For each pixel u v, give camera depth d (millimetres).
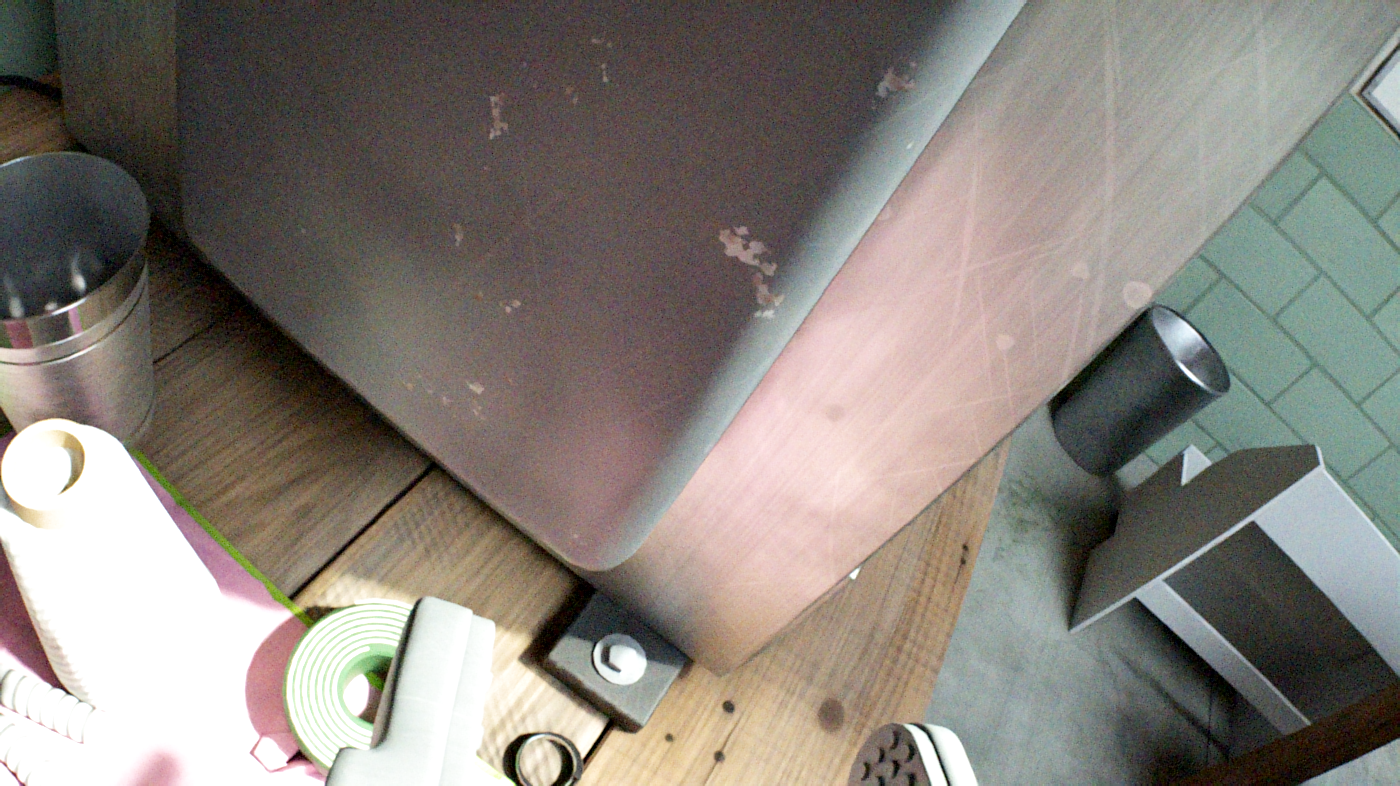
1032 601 1688
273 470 285
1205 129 119
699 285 127
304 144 154
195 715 219
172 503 258
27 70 354
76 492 147
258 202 174
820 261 120
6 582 211
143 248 202
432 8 119
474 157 133
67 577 151
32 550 143
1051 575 1766
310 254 175
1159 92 120
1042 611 1681
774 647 327
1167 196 129
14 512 144
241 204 178
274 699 235
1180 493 1635
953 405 178
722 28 100
